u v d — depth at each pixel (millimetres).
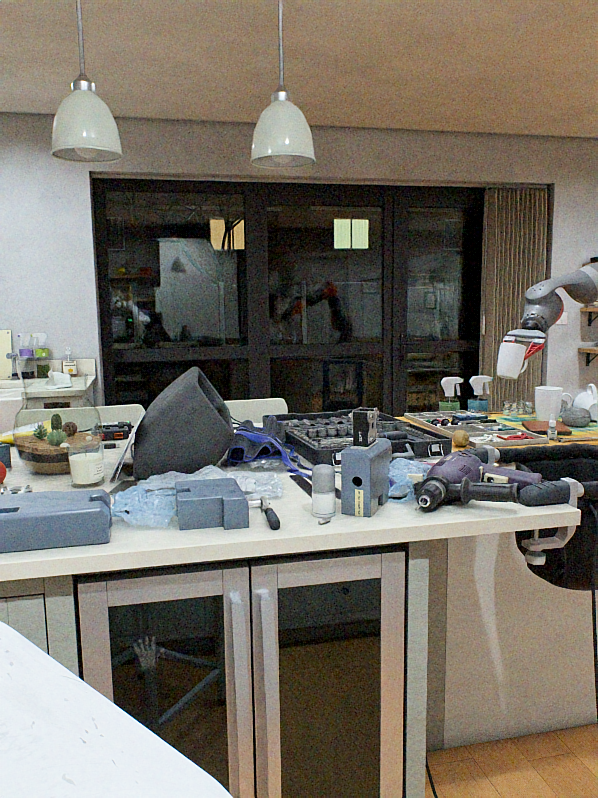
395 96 3429
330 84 3226
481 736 1964
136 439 1523
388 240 4409
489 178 4254
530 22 2544
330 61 2920
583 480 1671
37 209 3702
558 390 2160
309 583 1182
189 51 2781
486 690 1945
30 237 3715
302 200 4249
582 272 2409
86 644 1110
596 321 4568
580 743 1958
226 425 1550
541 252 4430
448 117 3834
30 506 1119
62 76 3057
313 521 1214
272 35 2629
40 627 1089
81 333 3846
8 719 138
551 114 3805
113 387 4142
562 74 3134
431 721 1919
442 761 1890
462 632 1899
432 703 1911
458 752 1927
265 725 1203
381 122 3918
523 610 1933
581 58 2931
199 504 1176
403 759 1294
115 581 1106
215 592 1146
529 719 1992
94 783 139
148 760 157
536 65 3009
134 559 1084
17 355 3686
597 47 2806
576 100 3546
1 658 150
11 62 2874
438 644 1887
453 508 1278
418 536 1190
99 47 2723
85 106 1428
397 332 4501
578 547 1375
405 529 1183
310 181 4083
